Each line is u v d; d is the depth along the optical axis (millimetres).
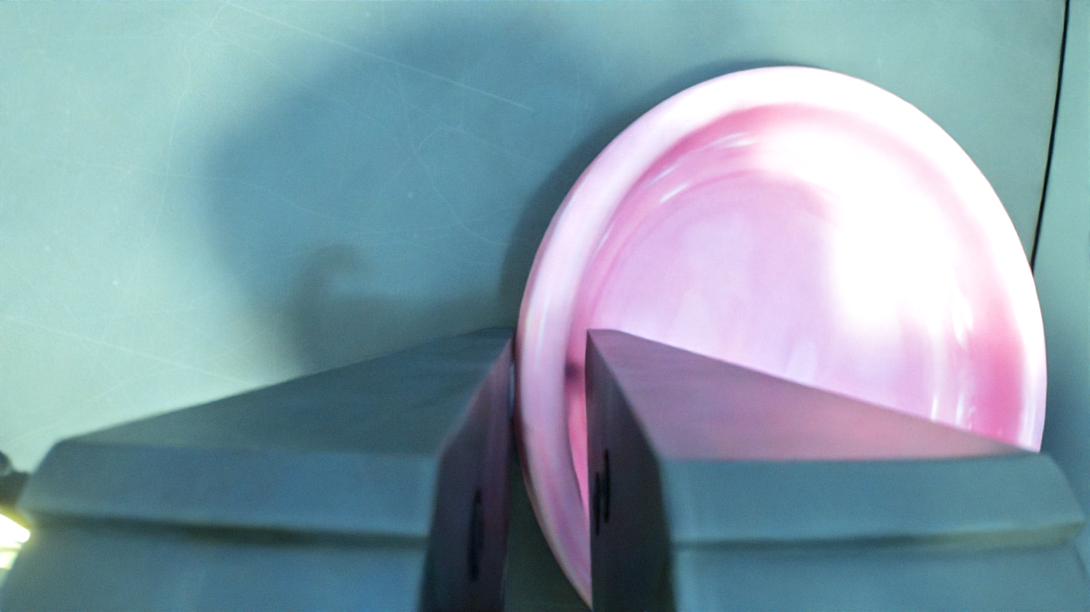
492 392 77
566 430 114
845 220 157
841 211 156
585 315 135
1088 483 147
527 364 112
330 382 65
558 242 114
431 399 58
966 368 157
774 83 127
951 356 160
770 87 127
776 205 151
